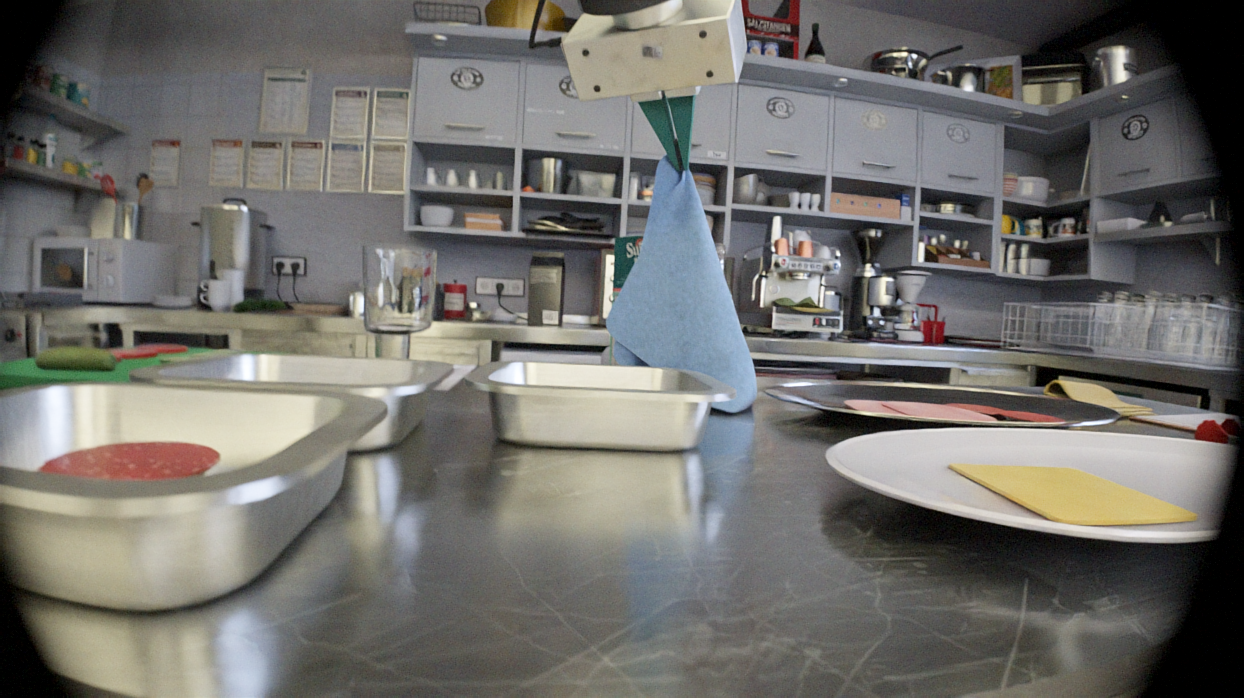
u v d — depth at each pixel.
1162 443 0.343
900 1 2.532
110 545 0.122
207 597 0.139
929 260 2.529
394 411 0.311
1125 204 2.247
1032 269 2.564
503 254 2.548
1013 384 2.131
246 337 1.822
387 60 2.434
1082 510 0.226
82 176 2.089
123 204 2.057
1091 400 0.610
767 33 2.185
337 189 2.446
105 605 0.126
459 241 2.523
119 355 0.519
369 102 2.439
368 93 2.427
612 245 2.370
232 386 0.272
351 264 2.481
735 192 2.372
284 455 0.155
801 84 2.312
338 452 0.172
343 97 2.419
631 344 0.550
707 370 0.514
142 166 2.345
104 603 0.126
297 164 2.419
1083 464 0.324
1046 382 2.791
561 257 2.191
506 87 2.210
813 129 2.351
